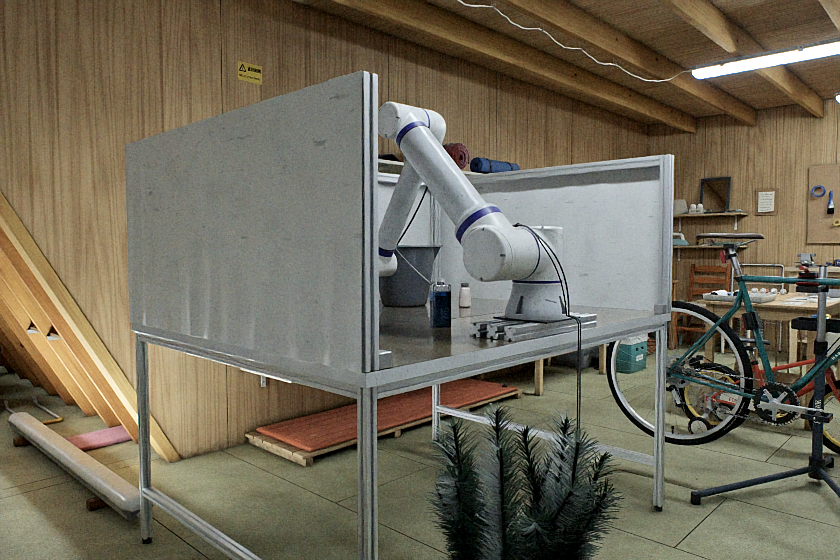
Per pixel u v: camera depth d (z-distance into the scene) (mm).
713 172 6612
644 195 2532
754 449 3246
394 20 3361
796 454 3164
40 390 4621
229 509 2520
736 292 3983
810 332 3547
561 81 4626
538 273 1838
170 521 2409
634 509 2511
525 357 1753
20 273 2921
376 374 1315
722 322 2738
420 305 2725
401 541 2245
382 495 2662
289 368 1493
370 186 1296
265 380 3442
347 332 1321
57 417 3842
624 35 4051
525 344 1721
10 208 2527
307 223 1404
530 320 1830
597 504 770
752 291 4503
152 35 2934
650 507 2530
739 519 2413
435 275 3315
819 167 5909
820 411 2423
